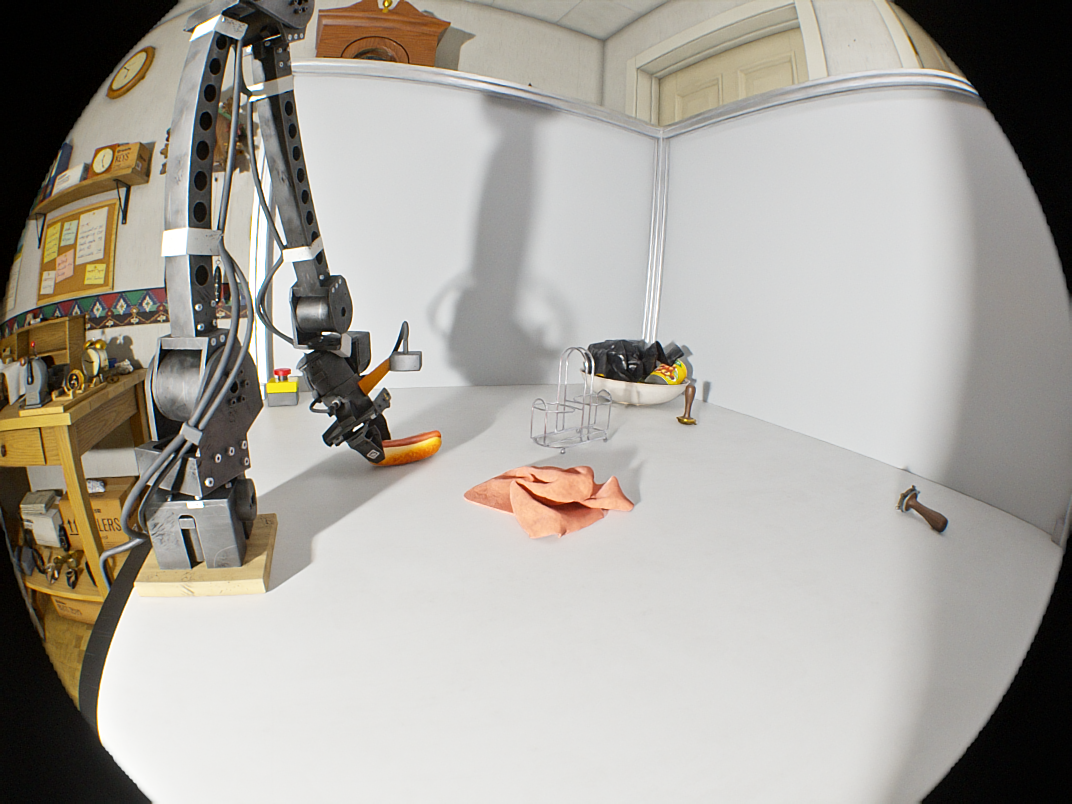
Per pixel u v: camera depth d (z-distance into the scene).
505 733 0.227
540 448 0.759
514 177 1.150
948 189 0.551
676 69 1.381
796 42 0.913
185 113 0.235
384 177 1.009
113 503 1.002
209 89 0.252
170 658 0.221
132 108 0.872
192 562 0.313
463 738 0.220
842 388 0.861
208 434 0.305
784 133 0.897
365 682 0.253
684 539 0.475
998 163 0.394
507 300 1.236
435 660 0.283
